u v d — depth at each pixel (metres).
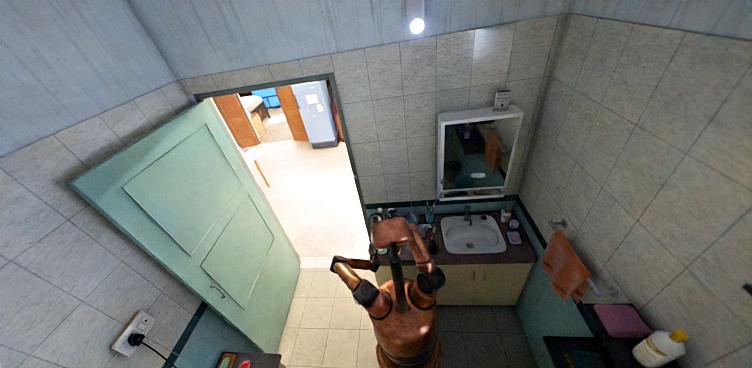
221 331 1.804
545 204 1.557
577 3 1.160
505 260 1.746
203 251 1.533
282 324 2.357
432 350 1.352
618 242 1.026
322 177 4.322
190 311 1.572
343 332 2.267
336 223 3.383
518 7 1.230
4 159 0.892
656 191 0.851
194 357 1.575
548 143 1.472
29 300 0.924
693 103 0.723
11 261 0.890
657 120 0.829
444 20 1.289
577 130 1.217
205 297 1.514
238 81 1.574
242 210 1.941
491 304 2.162
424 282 1.240
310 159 4.892
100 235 1.149
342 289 2.602
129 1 1.355
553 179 1.450
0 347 0.852
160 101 1.484
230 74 1.550
